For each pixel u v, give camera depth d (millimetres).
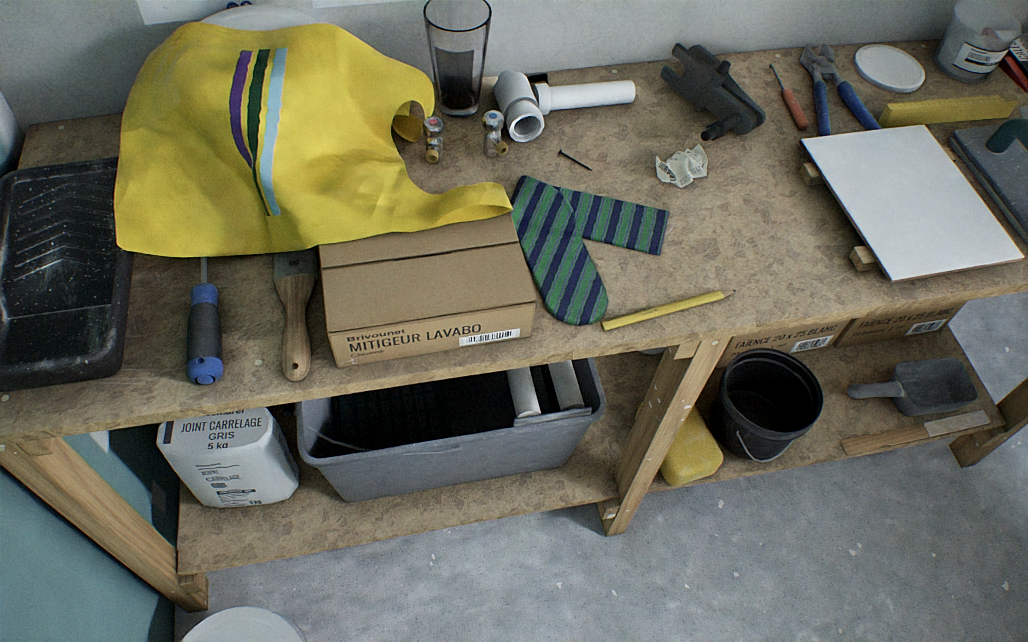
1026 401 1420
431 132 945
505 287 785
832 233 945
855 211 935
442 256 807
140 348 813
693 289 886
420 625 1410
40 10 899
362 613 1419
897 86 1112
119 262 805
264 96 837
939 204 948
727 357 1495
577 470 1387
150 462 1391
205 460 1146
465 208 847
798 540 1529
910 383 1519
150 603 1281
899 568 1499
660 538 1522
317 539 1298
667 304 866
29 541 902
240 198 878
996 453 1655
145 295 855
